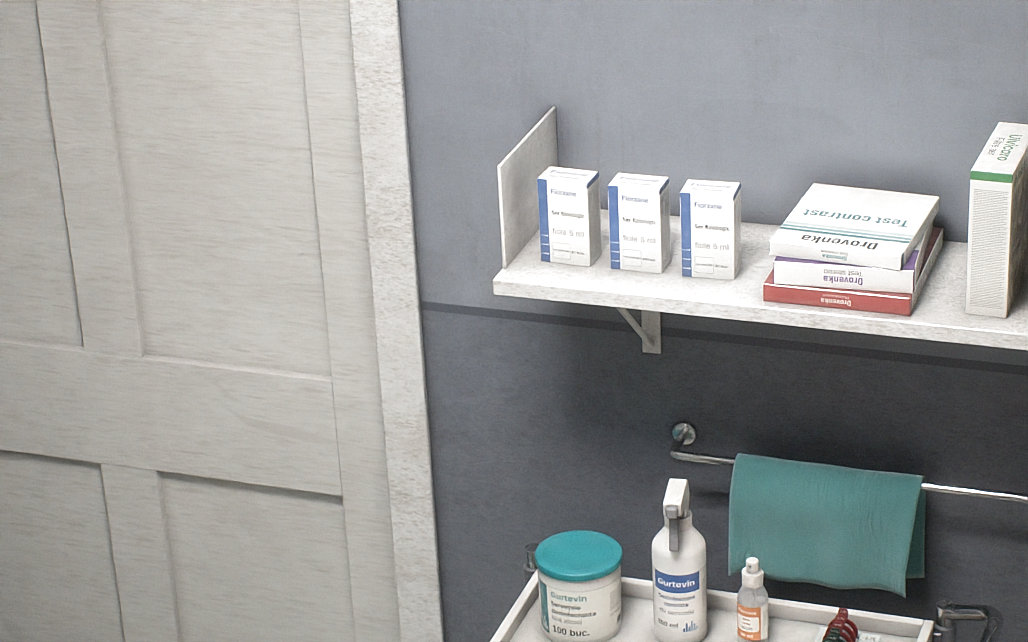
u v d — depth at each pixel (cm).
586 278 277.4
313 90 309.1
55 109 323.7
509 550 322.7
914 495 289.9
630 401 306.4
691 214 272.9
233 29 310.8
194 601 354.6
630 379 305.0
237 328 330.9
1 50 324.1
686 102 286.1
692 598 294.4
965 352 287.9
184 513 348.0
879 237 267.3
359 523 336.5
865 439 297.5
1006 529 296.3
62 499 354.6
